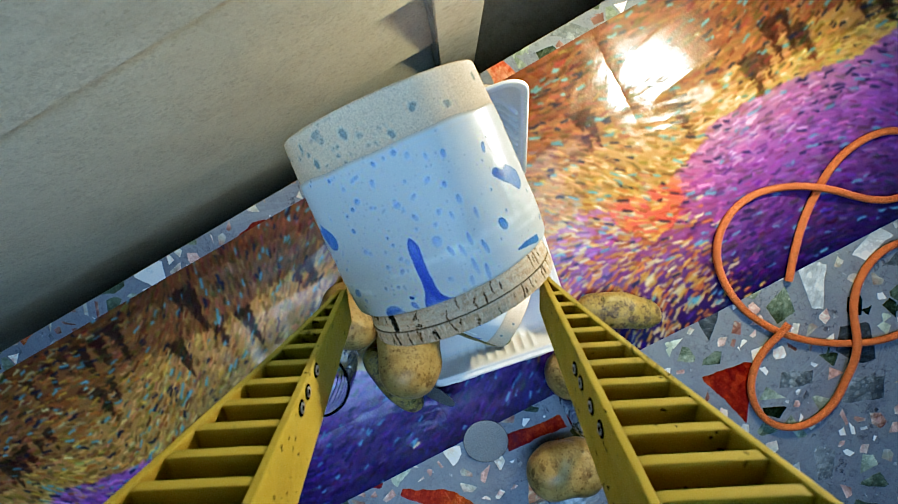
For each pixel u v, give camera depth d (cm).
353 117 15.5
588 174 58.5
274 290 61.1
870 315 59.7
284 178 88.2
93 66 28.6
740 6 55.9
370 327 52.5
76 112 34.1
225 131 52.0
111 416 63.6
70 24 24.9
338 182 16.3
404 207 15.9
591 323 16.3
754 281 59.5
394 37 51.3
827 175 57.0
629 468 10.3
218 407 13.0
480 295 17.0
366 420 62.8
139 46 29.0
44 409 63.7
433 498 64.0
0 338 92.8
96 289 99.9
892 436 61.5
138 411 63.4
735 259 59.2
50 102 29.6
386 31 49.1
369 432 63.0
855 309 58.7
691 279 59.6
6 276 59.0
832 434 61.6
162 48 32.3
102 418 63.6
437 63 65.5
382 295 17.3
